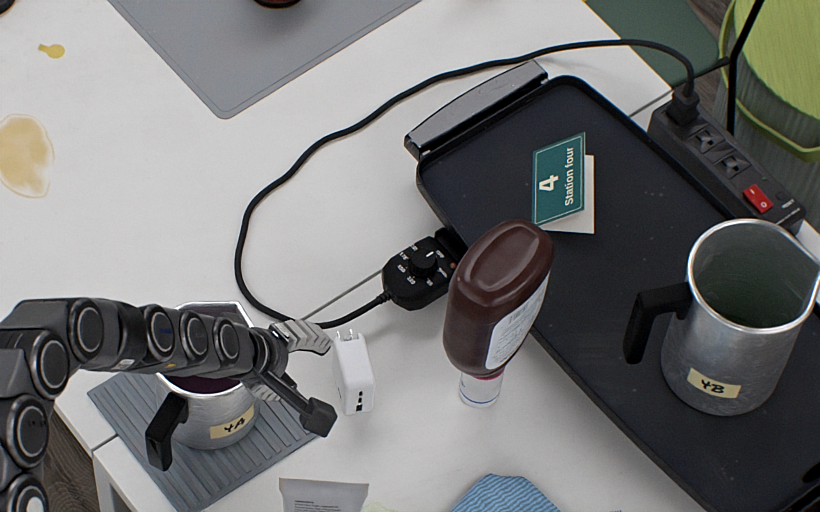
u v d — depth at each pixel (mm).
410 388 1983
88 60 2183
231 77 2172
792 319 1885
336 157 2122
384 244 2068
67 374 1451
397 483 1930
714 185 2080
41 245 2061
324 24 2211
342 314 2025
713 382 1863
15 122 2139
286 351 1776
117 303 1543
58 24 2207
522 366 1998
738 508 1864
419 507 1918
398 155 2125
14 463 1393
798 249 1821
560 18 2222
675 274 1993
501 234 1792
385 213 2087
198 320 1636
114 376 1981
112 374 1986
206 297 2033
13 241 2063
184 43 2194
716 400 1887
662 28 2586
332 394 1979
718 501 1867
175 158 2119
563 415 1970
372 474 1935
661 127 2108
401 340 2011
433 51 2196
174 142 2129
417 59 2190
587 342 1952
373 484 1930
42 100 2155
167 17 2212
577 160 2018
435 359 2000
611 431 1962
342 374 1924
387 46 2198
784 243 1833
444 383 1987
